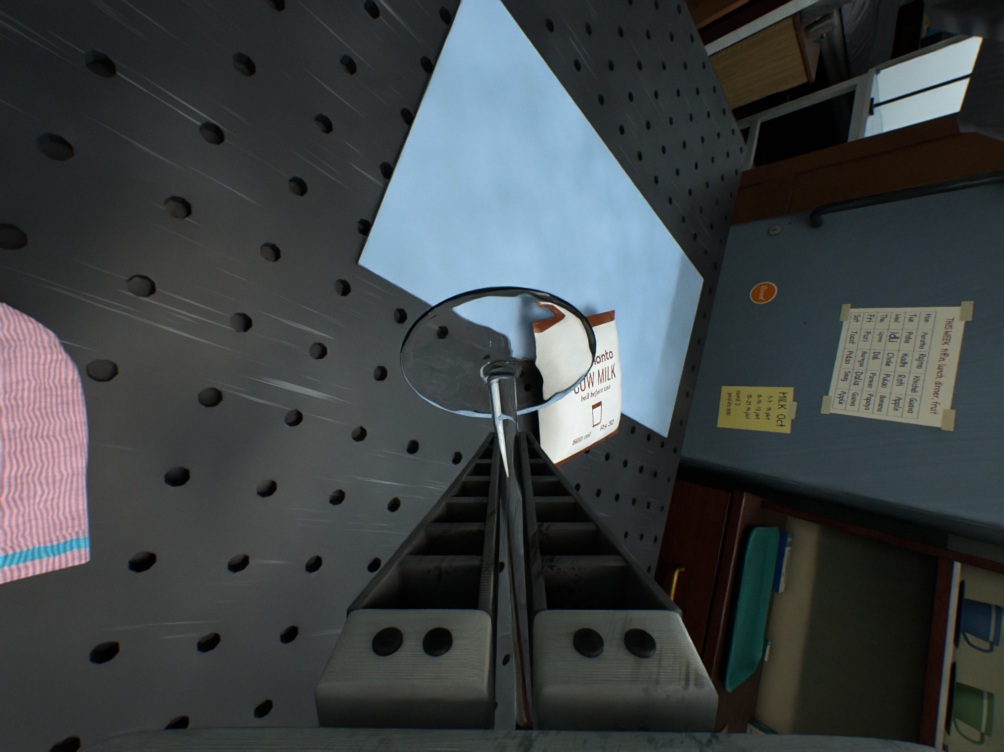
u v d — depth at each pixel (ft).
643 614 0.209
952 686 2.494
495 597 0.268
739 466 2.490
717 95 2.309
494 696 0.236
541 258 1.427
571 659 0.186
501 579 1.435
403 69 1.050
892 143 3.911
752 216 4.551
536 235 1.402
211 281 0.815
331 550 1.019
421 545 0.284
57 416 0.678
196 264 0.797
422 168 1.093
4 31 0.620
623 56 1.682
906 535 3.260
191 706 0.847
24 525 0.661
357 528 1.061
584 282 1.601
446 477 1.241
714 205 2.395
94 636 0.739
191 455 0.814
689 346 2.314
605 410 1.555
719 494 3.037
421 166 1.090
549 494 0.362
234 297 0.842
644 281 1.904
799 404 2.356
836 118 8.421
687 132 2.104
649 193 1.900
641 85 1.787
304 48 0.894
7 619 0.667
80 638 0.727
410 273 1.092
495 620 0.264
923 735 2.302
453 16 1.136
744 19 6.011
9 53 0.625
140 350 0.751
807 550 3.606
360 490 1.059
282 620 0.954
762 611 3.297
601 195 1.632
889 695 3.036
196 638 0.843
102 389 0.721
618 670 0.181
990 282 1.955
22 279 0.650
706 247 2.365
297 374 0.935
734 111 9.109
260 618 0.922
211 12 0.783
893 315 2.173
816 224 2.540
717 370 2.740
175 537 0.807
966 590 2.925
